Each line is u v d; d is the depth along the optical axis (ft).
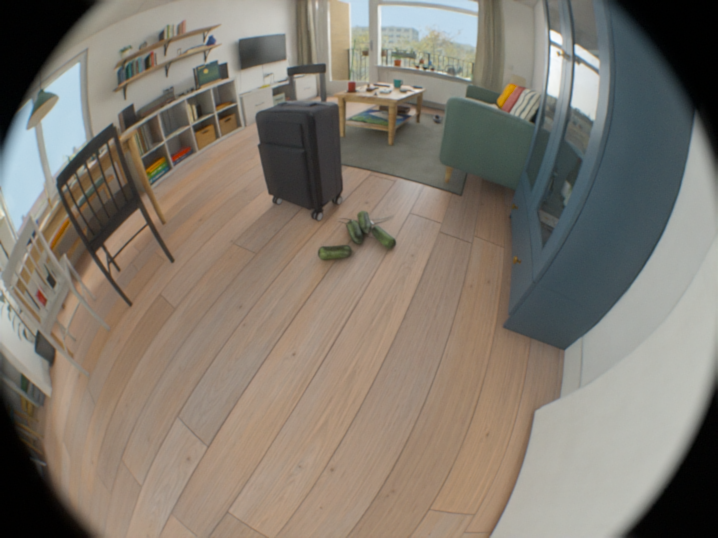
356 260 3.559
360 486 1.732
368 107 9.389
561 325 2.250
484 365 2.519
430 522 1.358
